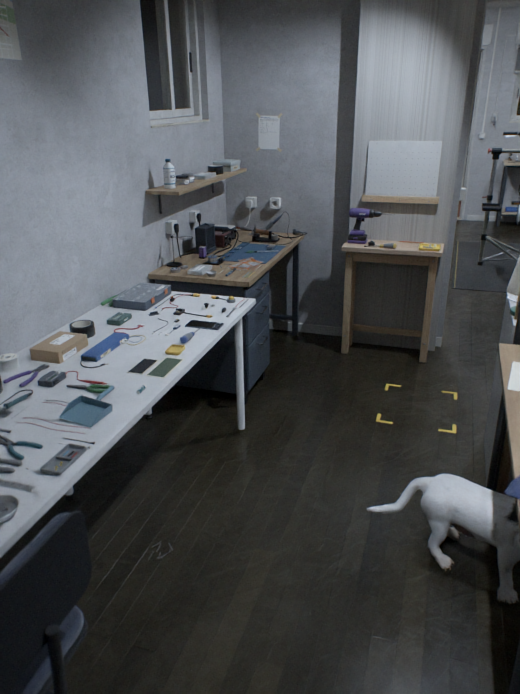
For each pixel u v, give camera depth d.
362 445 3.022
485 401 3.435
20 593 1.169
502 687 1.805
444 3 3.324
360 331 4.220
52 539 1.249
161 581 2.200
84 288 2.713
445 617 2.038
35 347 2.246
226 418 3.291
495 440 2.383
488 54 7.424
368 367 3.878
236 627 2.008
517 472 1.520
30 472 1.582
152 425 3.233
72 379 2.095
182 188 3.184
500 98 7.561
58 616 1.305
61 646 1.288
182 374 2.158
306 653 1.913
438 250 3.615
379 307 4.108
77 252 2.633
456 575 2.211
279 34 3.734
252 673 1.851
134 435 3.141
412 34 3.425
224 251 3.698
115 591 2.160
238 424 3.115
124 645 1.952
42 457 1.646
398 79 3.534
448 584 2.171
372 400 3.462
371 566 2.254
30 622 1.212
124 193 2.951
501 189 7.898
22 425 1.808
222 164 3.827
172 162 3.406
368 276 4.047
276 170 4.064
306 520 2.498
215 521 2.500
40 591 1.231
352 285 4.030
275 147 4.005
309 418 3.279
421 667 1.866
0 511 1.424
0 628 1.126
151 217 3.240
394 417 3.278
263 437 3.104
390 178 3.744
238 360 2.960
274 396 3.523
